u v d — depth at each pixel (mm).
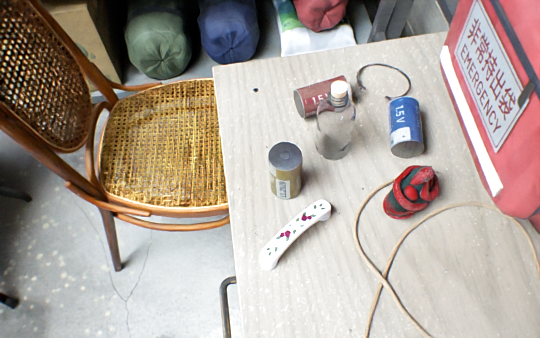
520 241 471
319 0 1410
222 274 1302
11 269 1340
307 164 529
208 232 1369
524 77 363
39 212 1430
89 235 1383
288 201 506
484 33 413
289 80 595
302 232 464
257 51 1596
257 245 481
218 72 607
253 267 470
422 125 549
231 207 505
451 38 492
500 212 485
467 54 450
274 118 565
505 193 413
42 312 1272
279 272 466
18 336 1242
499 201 426
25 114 813
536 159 361
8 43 802
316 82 591
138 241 1365
